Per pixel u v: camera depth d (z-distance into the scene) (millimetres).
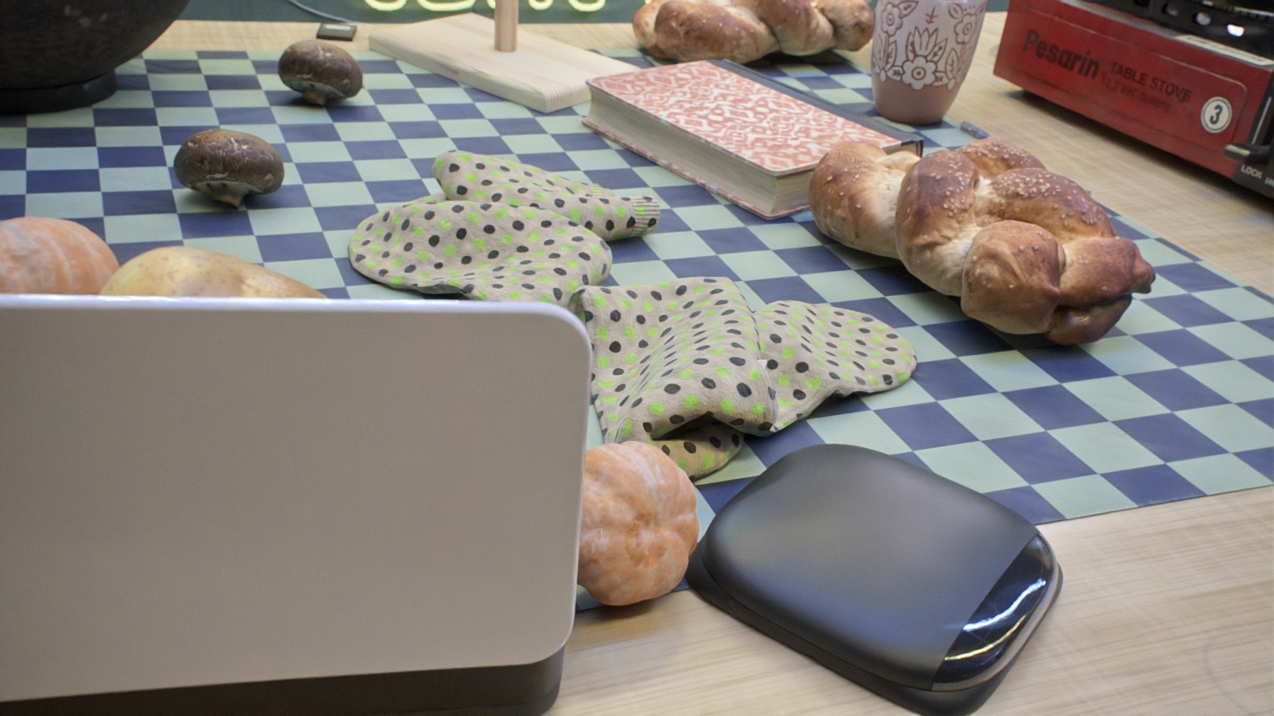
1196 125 930
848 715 432
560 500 363
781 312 642
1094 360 677
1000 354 674
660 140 887
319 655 377
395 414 340
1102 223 699
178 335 319
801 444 578
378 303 325
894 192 746
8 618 353
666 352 582
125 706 380
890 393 627
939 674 434
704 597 475
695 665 445
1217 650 481
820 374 599
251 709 388
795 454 535
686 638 457
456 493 356
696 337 580
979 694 439
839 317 679
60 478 334
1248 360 692
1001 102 1086
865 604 449
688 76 959
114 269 421
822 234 800
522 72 994
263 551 355
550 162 871
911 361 645
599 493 441
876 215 738
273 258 699
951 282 690
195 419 331
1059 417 621
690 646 454
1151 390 653
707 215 812
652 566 446
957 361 663
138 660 367
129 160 800
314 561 360
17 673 363
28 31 779
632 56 1118
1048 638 477
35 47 793
